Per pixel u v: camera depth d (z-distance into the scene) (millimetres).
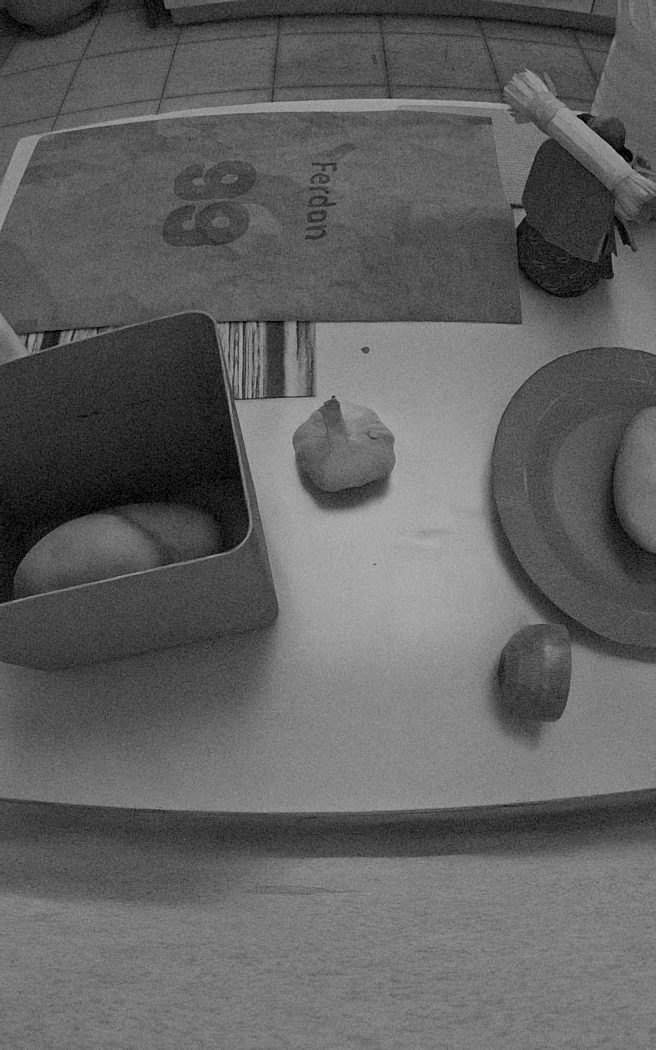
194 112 540
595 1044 104
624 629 379
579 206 378
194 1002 138
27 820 475
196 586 272
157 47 1675
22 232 502
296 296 466
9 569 388
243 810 375
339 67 1600
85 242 493
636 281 470
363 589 409
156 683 397
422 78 1577
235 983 153
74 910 217
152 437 357
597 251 397
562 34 1661
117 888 264
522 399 422
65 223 501
